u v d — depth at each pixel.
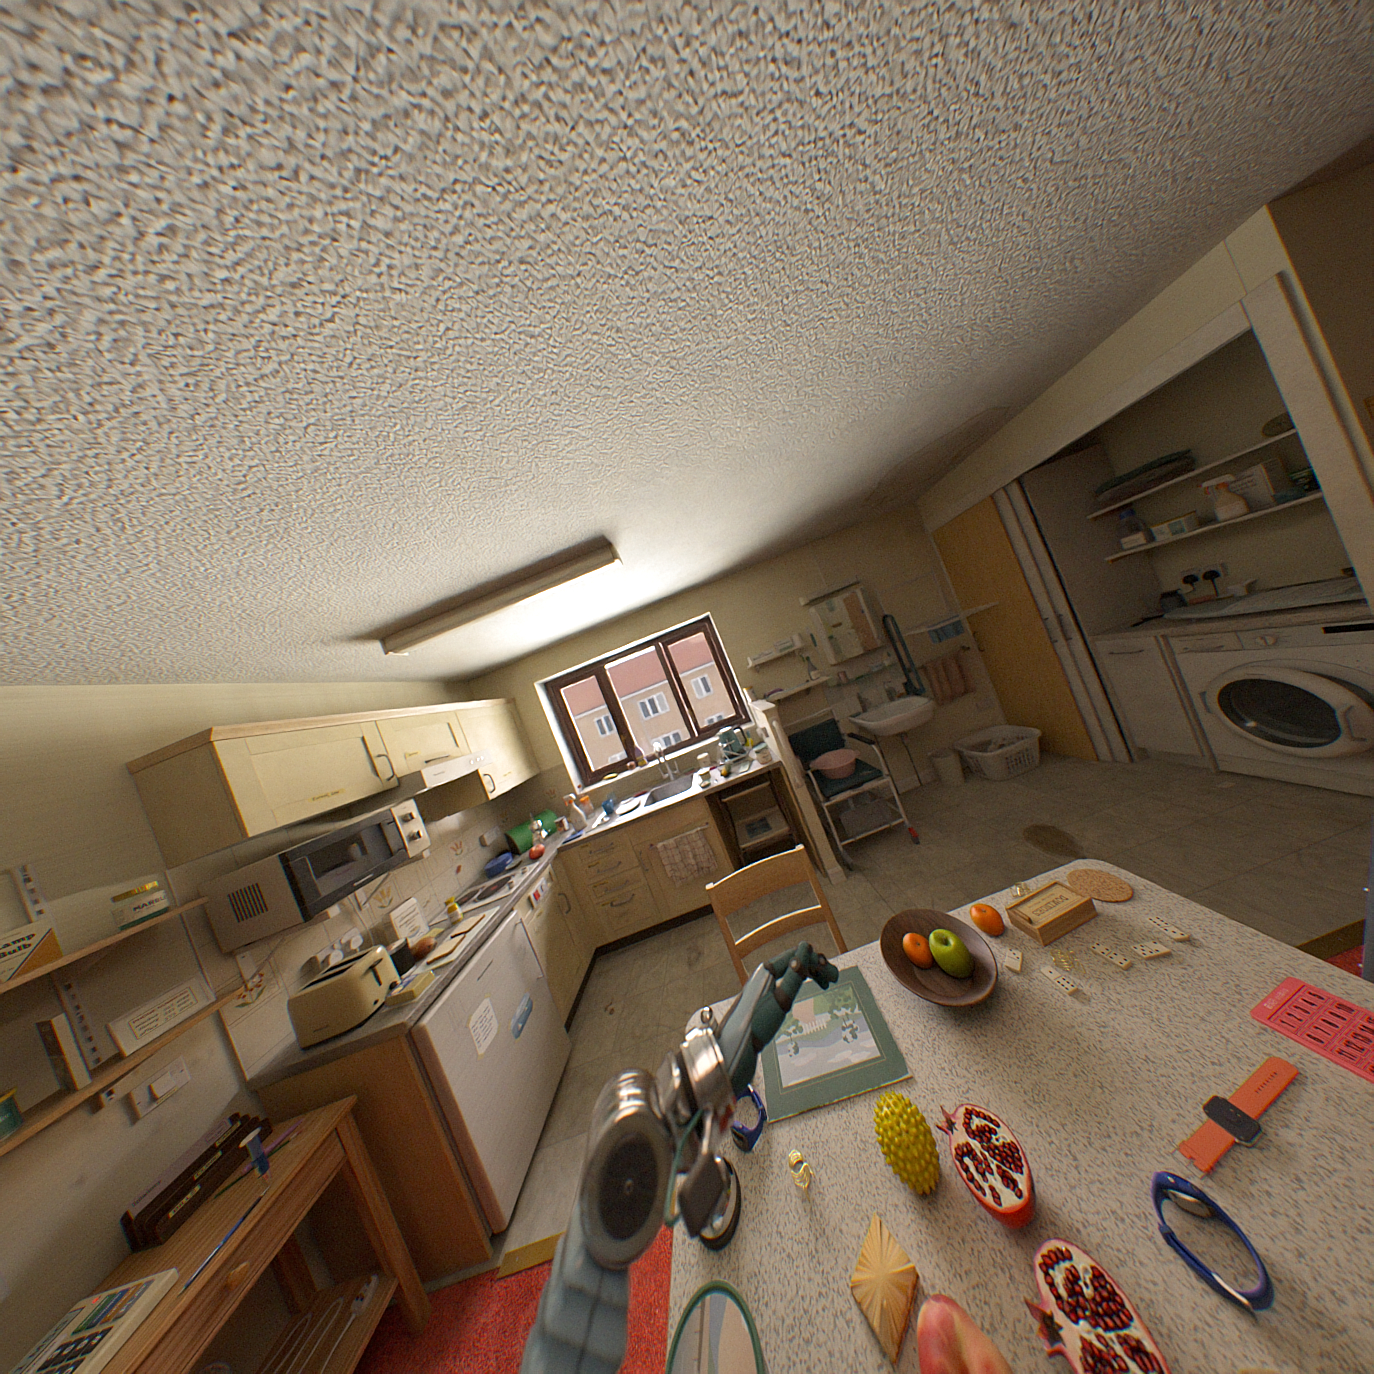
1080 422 1.486
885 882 1.781
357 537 0.855
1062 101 0.541
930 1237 0.393
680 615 2.600
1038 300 0.972
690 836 1.951
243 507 0.668
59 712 0.915
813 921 1.054
